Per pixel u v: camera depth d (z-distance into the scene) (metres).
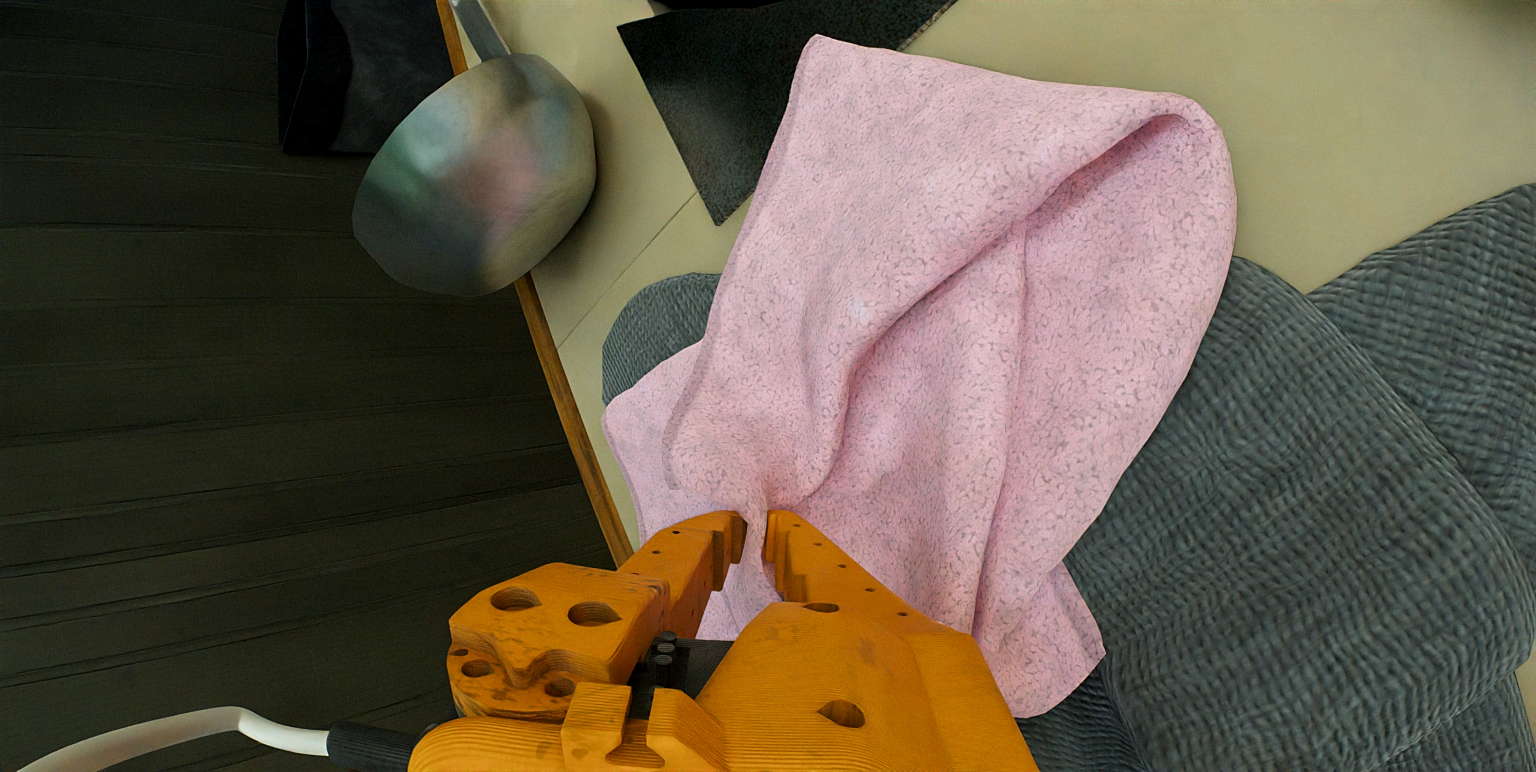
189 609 0.796
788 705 0.059
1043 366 0.123
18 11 0.882
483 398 1.397
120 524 0.771
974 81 0.129
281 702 0.829
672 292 0.203
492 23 0.263
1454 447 0.082
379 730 0.079
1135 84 0.122
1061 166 0.105
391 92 1.298
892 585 0.146
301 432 1.074
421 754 0.052
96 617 0.684
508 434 1.396
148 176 1.034
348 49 1.206
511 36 0.279
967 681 0.074
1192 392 0.108
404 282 0.205
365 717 0.909
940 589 0.118
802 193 0.165
